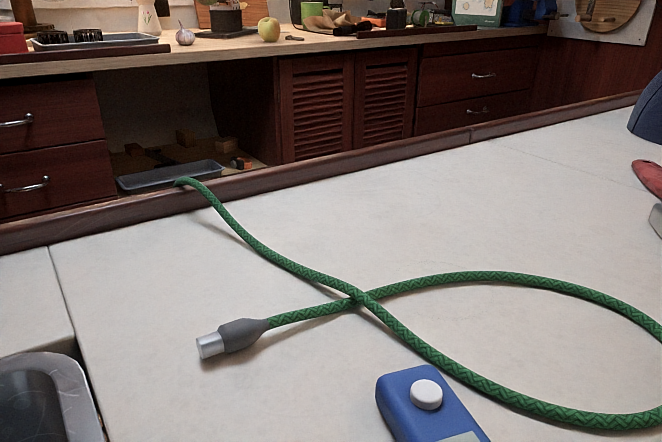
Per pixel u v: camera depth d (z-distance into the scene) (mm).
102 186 1319
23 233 313
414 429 174
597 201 391
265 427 193
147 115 1870
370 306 249
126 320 252
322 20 1725
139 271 294
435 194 401
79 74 1295
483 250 319
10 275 289
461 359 228
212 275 291
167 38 1550
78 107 1214
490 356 230
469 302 268
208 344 221
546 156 488
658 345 238
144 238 331
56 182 1252
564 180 431
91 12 1660
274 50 1421
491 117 2117
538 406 197
